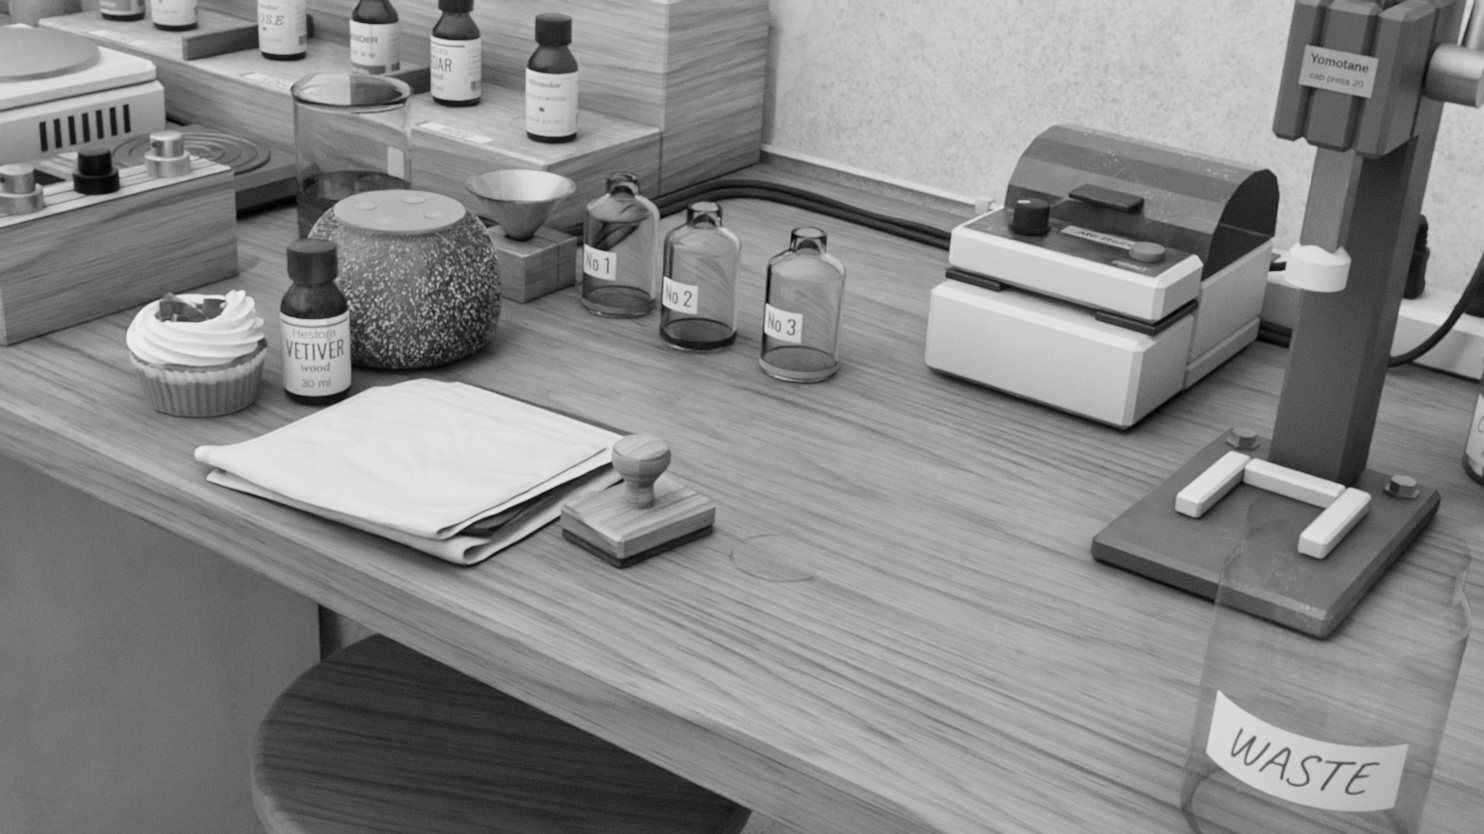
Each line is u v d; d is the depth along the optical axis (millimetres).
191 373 901
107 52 1314
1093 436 966
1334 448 879
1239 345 1076
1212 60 1175
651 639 755
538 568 802
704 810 1121
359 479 838
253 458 847
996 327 990
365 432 883
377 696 1214
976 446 946
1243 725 623
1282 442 894
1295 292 1114
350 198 1004
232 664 1748
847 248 1215
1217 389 1035
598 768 1159
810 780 681
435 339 973
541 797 1128
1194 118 1194
